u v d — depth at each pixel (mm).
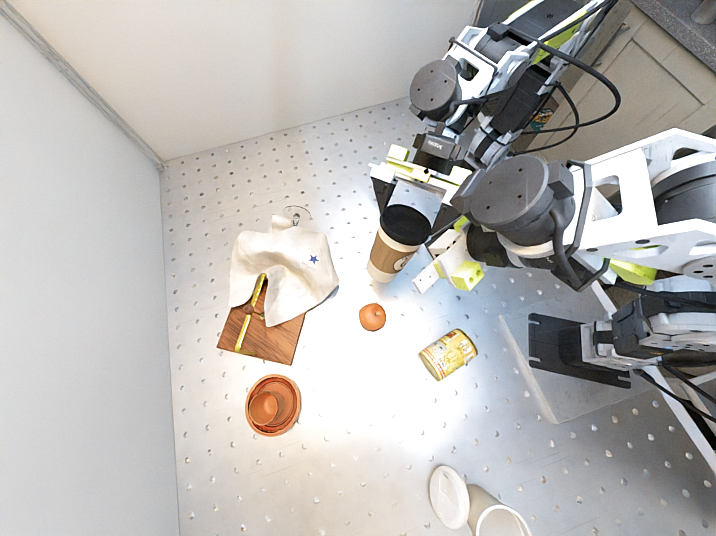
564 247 215
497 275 743
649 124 1031
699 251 176
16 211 446
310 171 899
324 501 578
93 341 509
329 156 919
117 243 642
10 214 436
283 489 589
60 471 399
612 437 598
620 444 593
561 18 403
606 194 1244
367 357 680
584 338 580
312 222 828
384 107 991
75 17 572
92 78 673
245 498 586
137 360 596
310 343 698
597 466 581
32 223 465
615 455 586
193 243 819
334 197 858
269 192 875
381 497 577
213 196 878
